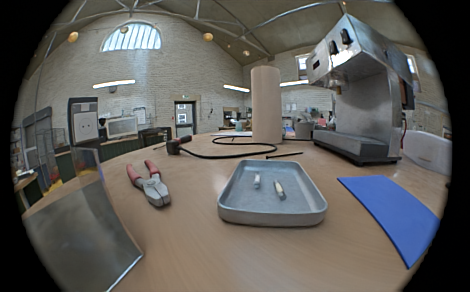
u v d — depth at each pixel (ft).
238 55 19.432
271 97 1.218
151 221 0.269
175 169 0.671
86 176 0.165
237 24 11.599
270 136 1.324
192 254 0.191
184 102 17.797
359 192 0.297
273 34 12.364
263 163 0.620
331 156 0.798
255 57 18.602
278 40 13.121
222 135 2.283
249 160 0.634
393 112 0.345
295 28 9.792
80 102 0.567
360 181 0.364
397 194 0.173
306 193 0.374
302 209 0.303
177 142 0.997
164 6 8.829
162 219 0.285
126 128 6.776
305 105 15.025
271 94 1.210
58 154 2.772
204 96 18.782
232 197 0.397
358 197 0.274
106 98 9.635
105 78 8.708
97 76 7.765
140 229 0.230
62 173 3.091
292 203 0.339
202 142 1.590
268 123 1.282
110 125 5.916
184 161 0.817
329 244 0.169
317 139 1.150
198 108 18.571
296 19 8.328
